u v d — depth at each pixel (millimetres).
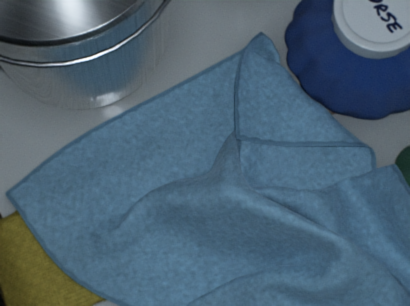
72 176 766
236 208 691
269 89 776
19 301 746
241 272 742
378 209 744
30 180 767
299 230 681
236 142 751
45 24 806
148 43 717
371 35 694
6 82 795
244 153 753
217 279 743
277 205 685
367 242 748
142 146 773
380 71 721
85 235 747
